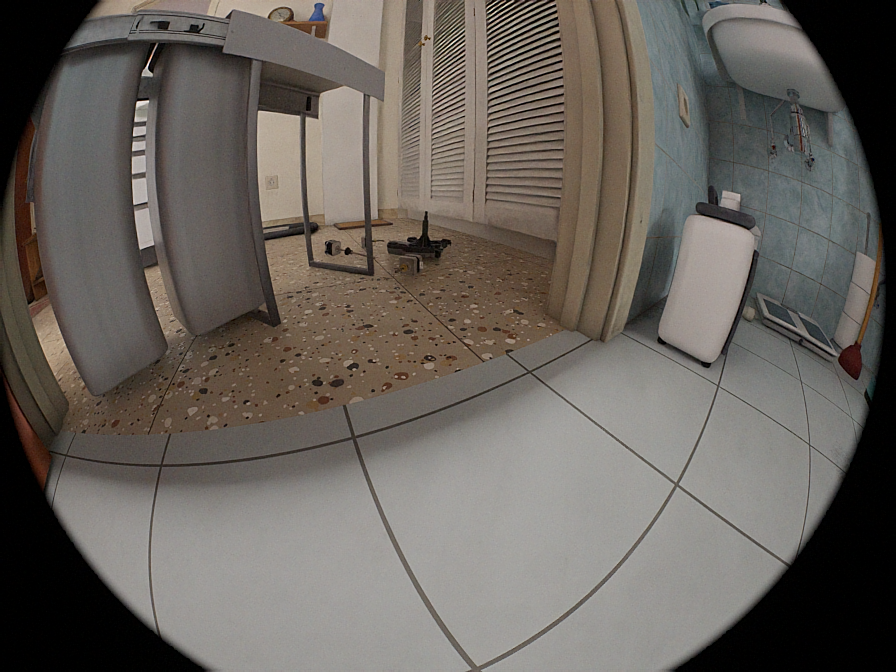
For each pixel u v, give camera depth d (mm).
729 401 174
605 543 96
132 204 154
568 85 279
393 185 1665
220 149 241
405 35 1219
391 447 189
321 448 180
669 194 344
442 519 132
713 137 496
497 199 840
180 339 293
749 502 58
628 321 387
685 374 241
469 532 122
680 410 190
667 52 242
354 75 392
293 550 95
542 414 220
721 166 507
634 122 224
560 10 227
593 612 52
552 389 252
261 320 369
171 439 138
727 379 208
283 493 133
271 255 801
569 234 351
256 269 345
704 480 107
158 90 134
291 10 803
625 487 133
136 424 130
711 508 80
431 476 165
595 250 316
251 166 273
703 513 81
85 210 87
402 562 101
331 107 1248
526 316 412
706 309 233
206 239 256
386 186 1645
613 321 317
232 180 273
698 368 245
